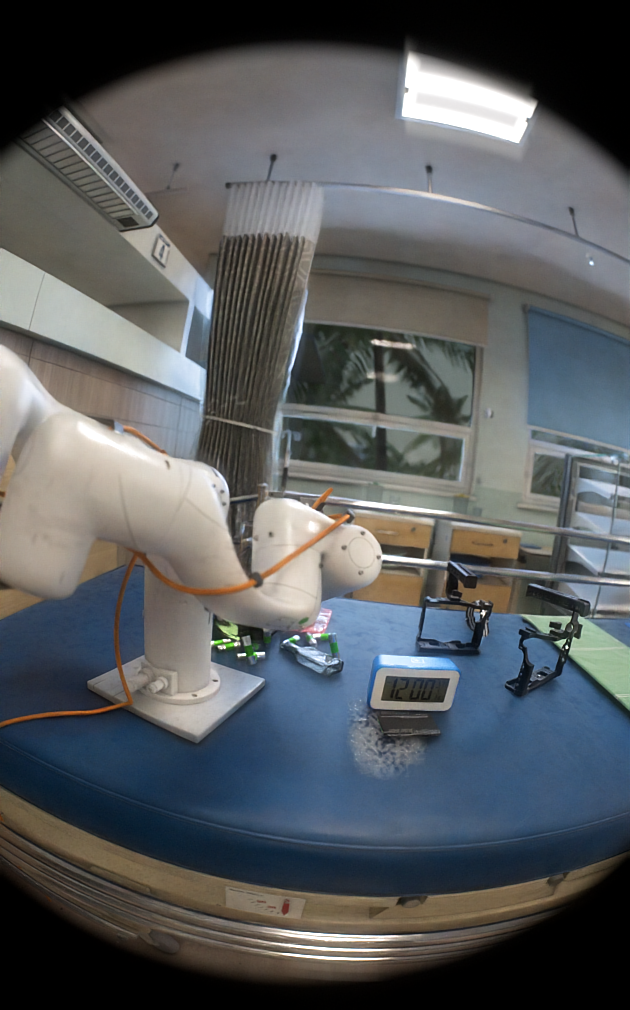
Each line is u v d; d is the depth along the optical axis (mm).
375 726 557
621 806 309
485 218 1938
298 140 1497
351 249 2752
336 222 2369
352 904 337
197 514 349
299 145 1542
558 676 715
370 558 497
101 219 940
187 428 2122
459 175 1578
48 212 829
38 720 420
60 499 267
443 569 1212
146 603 539
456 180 1632
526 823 329
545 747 476
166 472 332
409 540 2527
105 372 1278
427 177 1674
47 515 265
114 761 395
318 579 460
